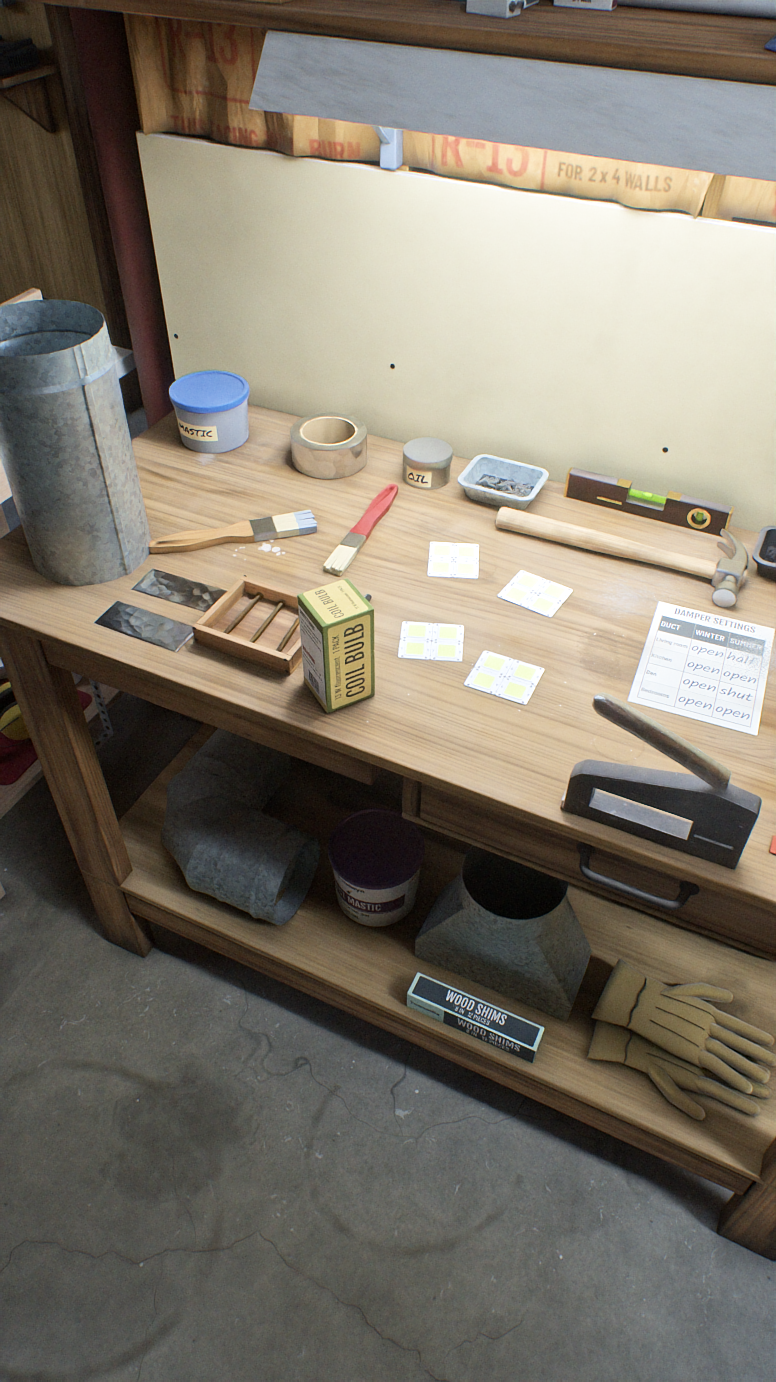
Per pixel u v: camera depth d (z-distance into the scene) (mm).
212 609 1127
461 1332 1356
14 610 1162
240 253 1382
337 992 1500
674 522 1301
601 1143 1544
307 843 1587
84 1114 1571
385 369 1398
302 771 1795
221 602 1136
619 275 1168
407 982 1485
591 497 1334
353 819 1553
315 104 915
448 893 1443
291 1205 1474
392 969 1501
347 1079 1616
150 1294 1386
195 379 1434
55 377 1014
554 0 915
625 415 1279
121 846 1573
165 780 1777
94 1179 1498
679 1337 1354
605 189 1114
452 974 1495
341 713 1040
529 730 1024
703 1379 1319
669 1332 1358
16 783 1849
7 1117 1566
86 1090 1599
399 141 1182
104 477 1114
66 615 1156
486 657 1104
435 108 876
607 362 1244
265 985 1740
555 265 1194
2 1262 1414
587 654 1113
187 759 1815
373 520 1290
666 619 1158
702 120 800
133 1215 1462
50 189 2847
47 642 1141
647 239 1127
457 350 1327
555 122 840
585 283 1192
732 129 792
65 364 1012
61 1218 1458
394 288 1310
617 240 1143
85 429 1066
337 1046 1658
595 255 1165
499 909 1514
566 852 1025
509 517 1276
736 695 1063
